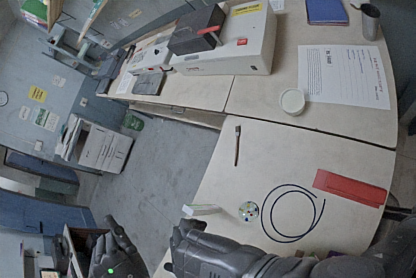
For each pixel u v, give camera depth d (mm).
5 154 2663
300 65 389
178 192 1652
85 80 2579
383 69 162
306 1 368
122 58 1572
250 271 95
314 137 317
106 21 1314
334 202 227
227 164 488
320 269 53
